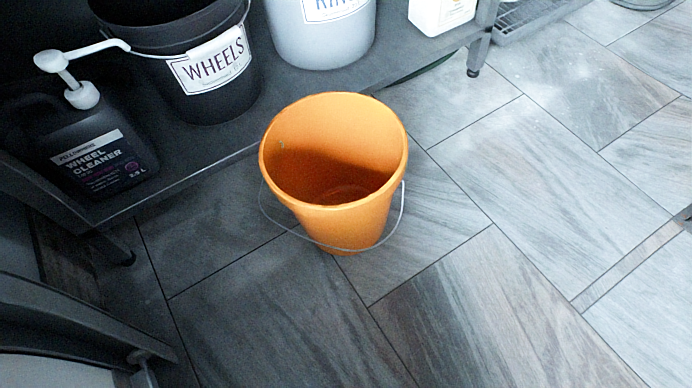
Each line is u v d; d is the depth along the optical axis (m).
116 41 0.632
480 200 0.947
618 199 0.931
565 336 0.778
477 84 1.148
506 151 1.019
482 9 0.987
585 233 0.890
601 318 0.792
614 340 0.769
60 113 0.665
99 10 0.697
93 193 0.759
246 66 0.829
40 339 0.535
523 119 1.072
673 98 1.087
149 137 0.876
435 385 0.745
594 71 1.156
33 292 0.472
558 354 0.761
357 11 0.863
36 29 0.930
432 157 1.021
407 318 0.812
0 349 0.486
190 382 0.767
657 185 0.946
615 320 0.788
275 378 0.765
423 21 0.980
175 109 0.852
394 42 1.002
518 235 0.896
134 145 0.735
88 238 0.777
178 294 0.864
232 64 0.786
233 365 0.781
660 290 0.815
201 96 0.803
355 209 0.646
